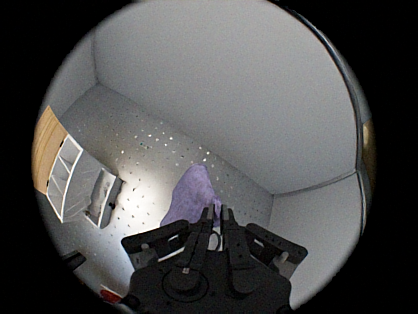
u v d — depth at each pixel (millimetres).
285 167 395
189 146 513
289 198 510
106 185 249
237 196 522
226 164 567
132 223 285
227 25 84
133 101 460
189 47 172
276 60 121
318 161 253
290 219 410
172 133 500
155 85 331
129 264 187
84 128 272
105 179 278
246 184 577
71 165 125
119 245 213
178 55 202
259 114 282
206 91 296
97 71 245
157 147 443
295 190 479
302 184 407
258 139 362
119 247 208
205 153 536
